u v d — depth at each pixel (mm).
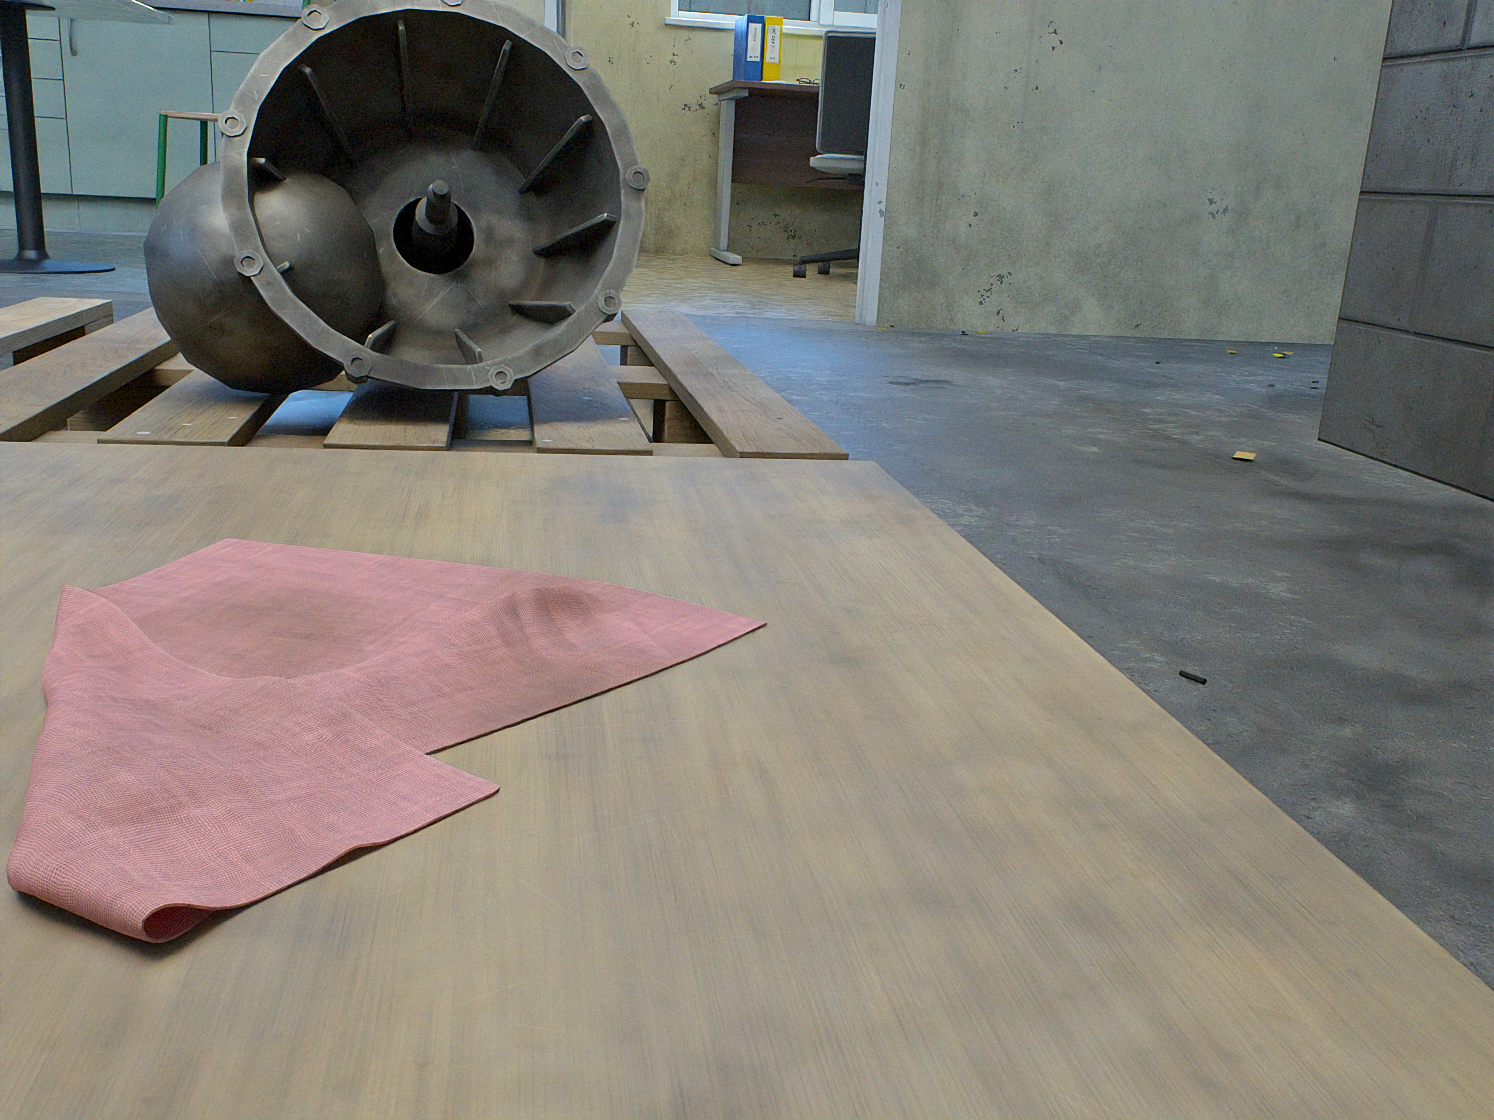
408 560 651
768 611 610
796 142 6167
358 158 1356
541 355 1247
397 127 1367
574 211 1373
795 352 3061
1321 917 375
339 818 393
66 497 734
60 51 5297
